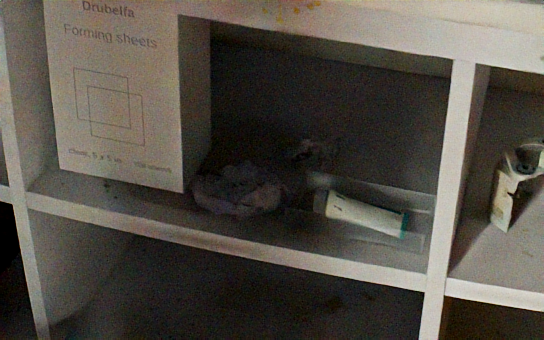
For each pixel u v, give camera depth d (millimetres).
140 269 1625
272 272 1678
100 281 1564
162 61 1218
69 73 1240
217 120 1504
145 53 1215
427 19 1064
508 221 1320
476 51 1074
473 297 1231
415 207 1360
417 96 1667
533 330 1628
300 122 1534
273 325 1551
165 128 1263
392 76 1724
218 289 1613
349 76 1702
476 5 1006
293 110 1566
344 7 1069
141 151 1284
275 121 1526
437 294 1234
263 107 1562
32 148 1261
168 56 1214
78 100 1258
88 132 1279
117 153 1290
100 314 1501
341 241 1264
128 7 1187
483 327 1620
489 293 1225
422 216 1342
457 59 1081
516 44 1065
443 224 1183
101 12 1194
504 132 1590
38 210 1263
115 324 1487
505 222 1325
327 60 1749
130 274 1608
